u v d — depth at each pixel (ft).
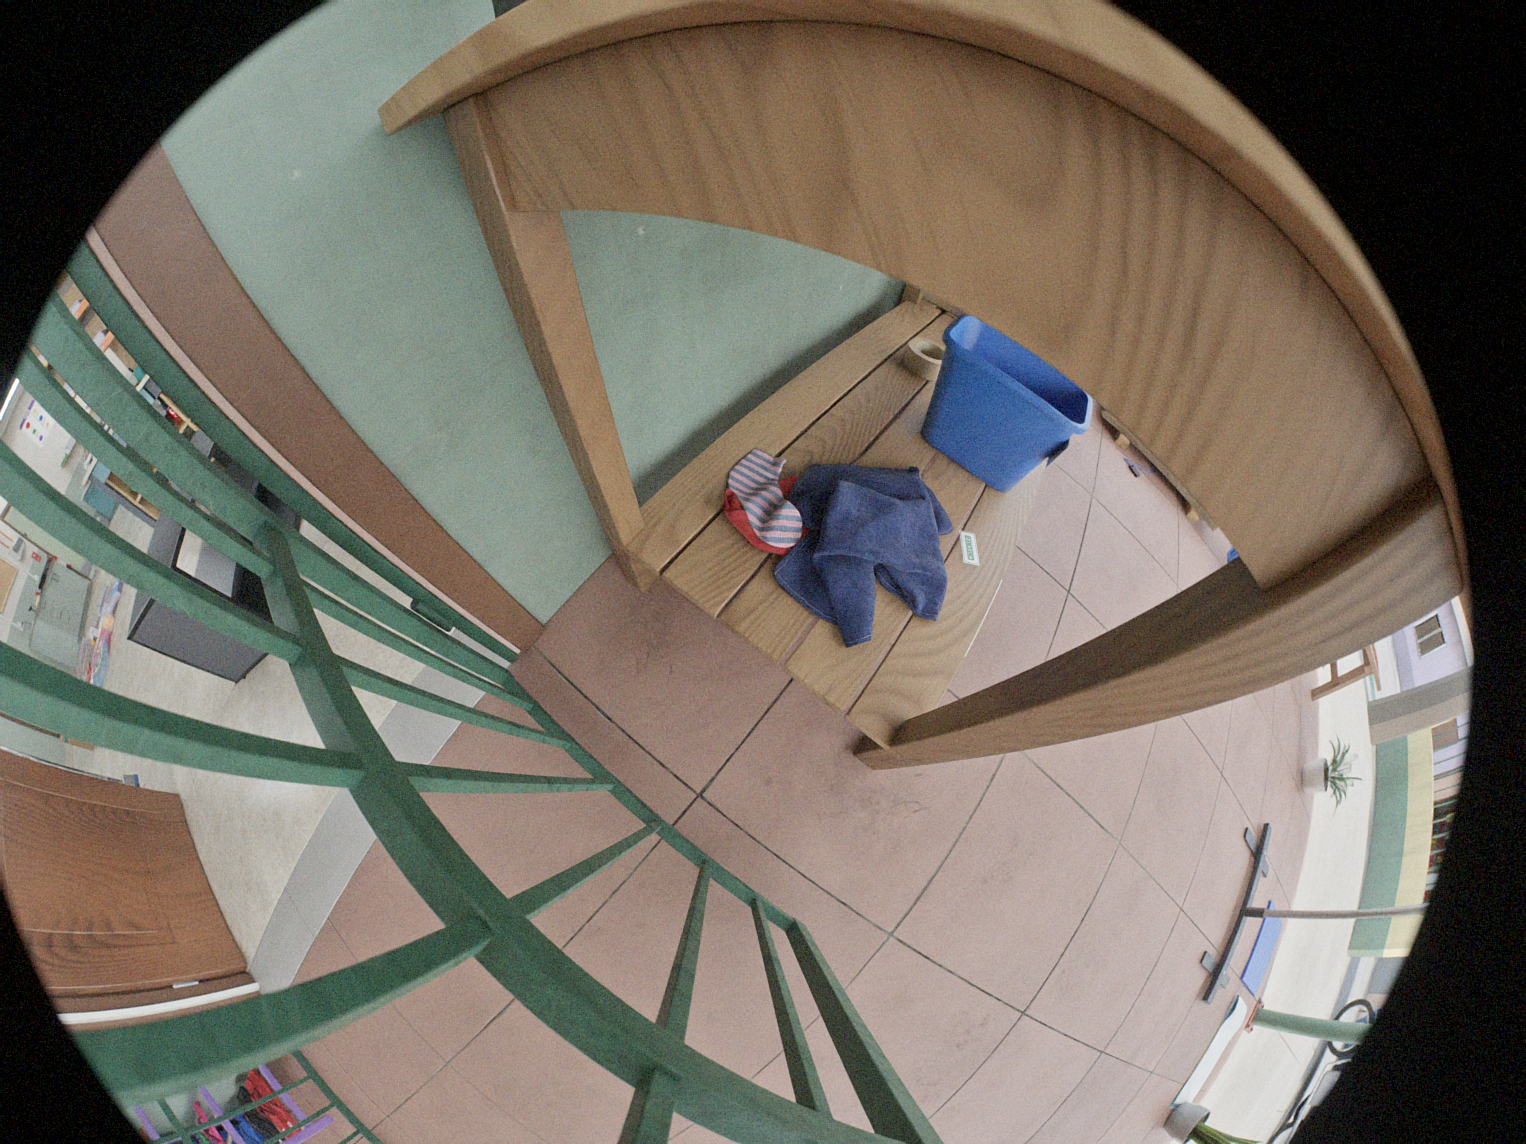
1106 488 2.768
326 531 0.920
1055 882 1.830
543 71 0.190
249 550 0.513
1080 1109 1.091
